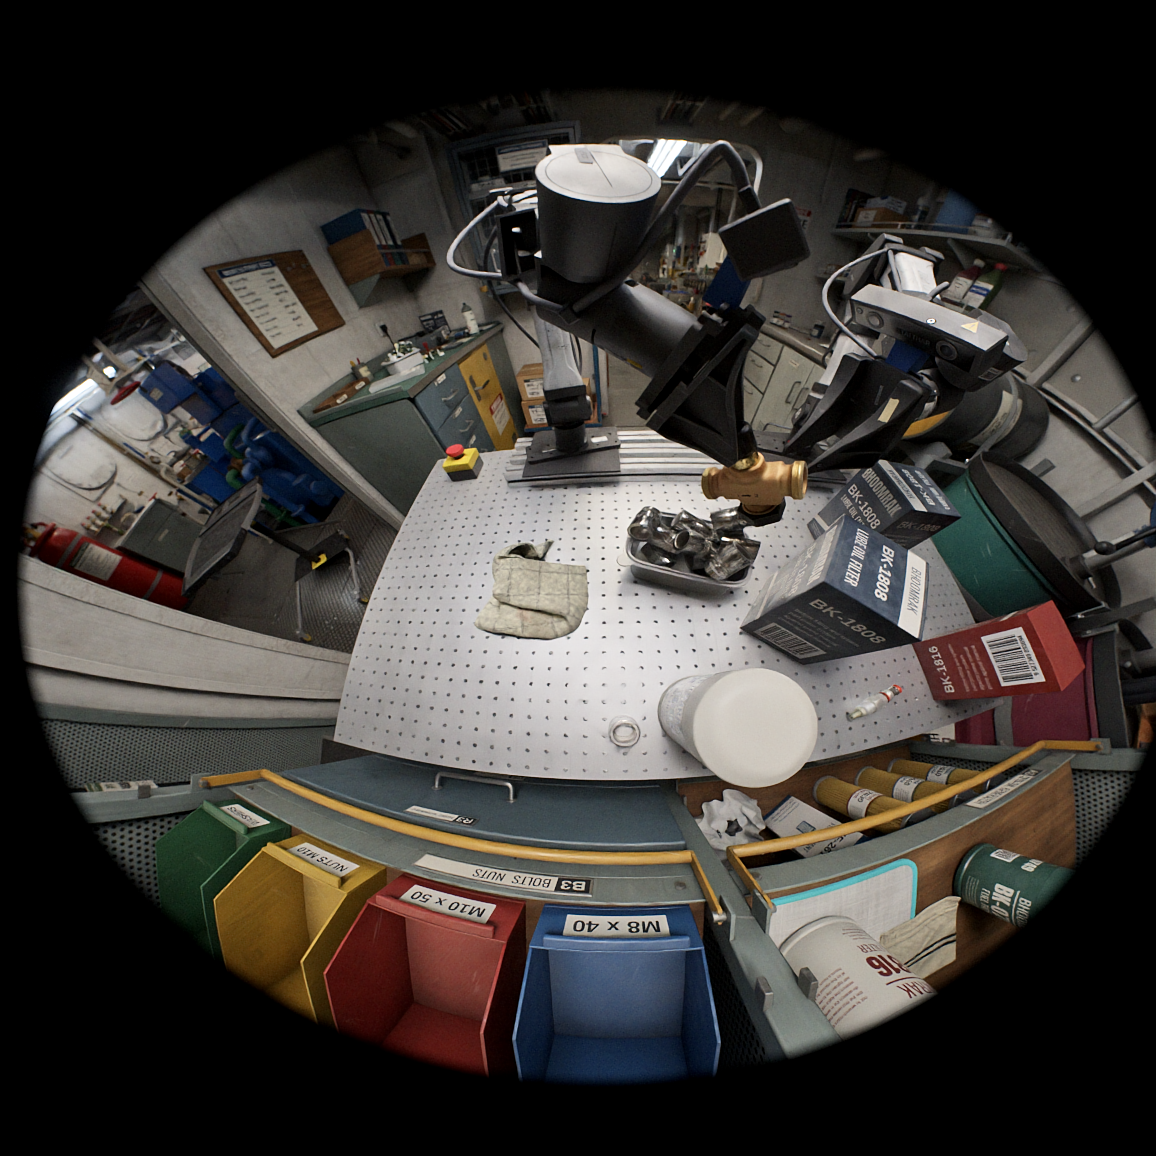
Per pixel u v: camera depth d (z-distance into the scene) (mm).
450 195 513
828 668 329
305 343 595
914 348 106
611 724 286
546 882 186
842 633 231
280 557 1609
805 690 318
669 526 386
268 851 129
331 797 272
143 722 232
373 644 388
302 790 242
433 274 932
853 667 325
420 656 375
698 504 488
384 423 817
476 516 508
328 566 1504
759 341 1225
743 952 86
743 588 400
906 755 454
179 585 1362
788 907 140
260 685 604
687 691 235
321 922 120
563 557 446
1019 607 334
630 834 273
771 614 290
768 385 1329
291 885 132
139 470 958
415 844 221
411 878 169
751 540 321
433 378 816
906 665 313
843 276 711
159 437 1054
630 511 487
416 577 447
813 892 144
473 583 433
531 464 506
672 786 476
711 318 99
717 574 319
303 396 680
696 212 1671
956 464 520
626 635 376
